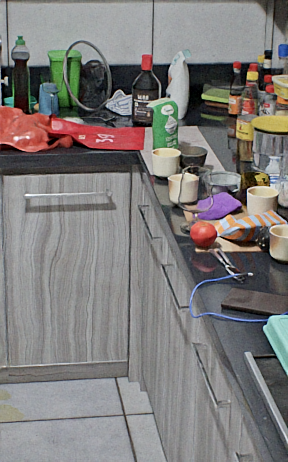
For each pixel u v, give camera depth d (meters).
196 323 2.541
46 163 3.260
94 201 3.350
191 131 3.491
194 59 3.863
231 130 3.513
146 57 3.463
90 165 3.283
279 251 2.519
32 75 3.776
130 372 3.594
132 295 3.490
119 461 3.188
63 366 3.593
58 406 3.461
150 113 3.502
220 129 3.521
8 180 3.284
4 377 3.576
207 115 3.667
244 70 3.882
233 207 2.805
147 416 3.416
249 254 2.587
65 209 3.346
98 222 3.378
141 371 3.527
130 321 3.522
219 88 3.893
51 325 3.486
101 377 3.630
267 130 3.043
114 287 3.469
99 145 3.327
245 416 1.988
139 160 3.236
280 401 1.960
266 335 2.173
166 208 2.856
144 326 3.410
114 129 3.486
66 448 3.244
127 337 3.543
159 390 3.149
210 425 2.420
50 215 3.346
